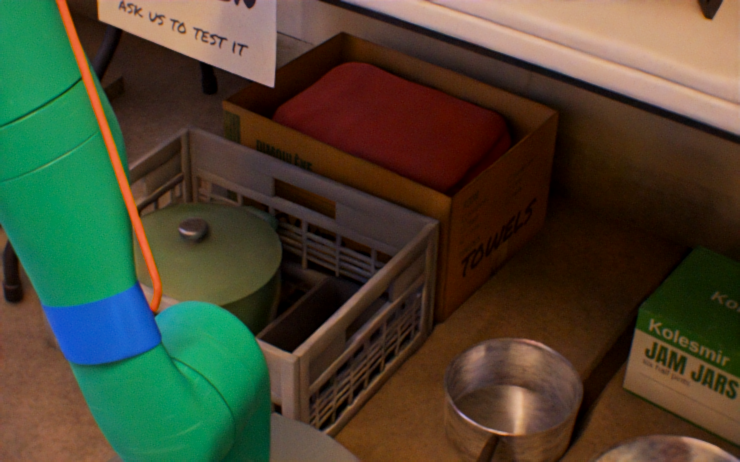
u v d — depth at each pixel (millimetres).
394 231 1671
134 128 2184
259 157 1750
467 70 2024
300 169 1722
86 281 691
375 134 1778
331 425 1550
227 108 1835
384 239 1690
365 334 1539
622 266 1878
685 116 889
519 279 1847
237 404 761
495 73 1993
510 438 1467
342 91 1873
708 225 1881
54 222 675
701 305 1566
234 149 1771
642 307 1561
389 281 1549
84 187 674
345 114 1824
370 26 2104
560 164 2001
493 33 951
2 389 1618
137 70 2363
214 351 762
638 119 1869
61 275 692
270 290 1653
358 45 2021
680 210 1900
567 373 1571
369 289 1505
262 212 1787
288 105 1863
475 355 1602
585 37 907
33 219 674
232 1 1101
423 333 1710
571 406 1565
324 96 1865
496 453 1489
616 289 1831
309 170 1783
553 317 1774
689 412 1583
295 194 1828
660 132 1855
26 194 666
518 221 1855
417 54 2072
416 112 1822
